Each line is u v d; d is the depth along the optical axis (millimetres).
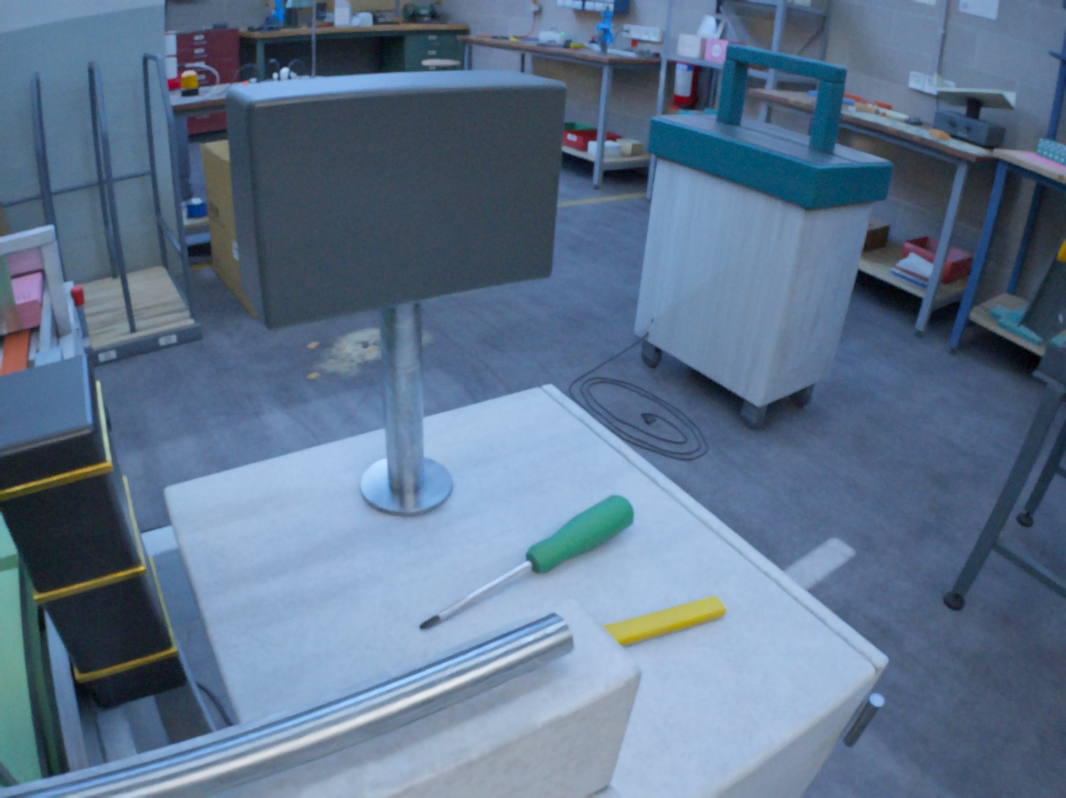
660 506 625
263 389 2230
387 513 593
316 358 2423
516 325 2733
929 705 1305
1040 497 1770
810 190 1735
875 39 3291
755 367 2076
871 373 2596
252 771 162
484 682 196
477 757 189
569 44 4582
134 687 439
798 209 1805
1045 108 2659
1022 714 1254
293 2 3091
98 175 2541
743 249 1996
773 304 1962
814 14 3533
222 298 2811
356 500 606
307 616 490
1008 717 1252
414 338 541
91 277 2764
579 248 3532
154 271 2856
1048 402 1257
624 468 670
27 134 2315
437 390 2291
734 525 1808
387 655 468
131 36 2396
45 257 854
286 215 417
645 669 471
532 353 2546
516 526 592
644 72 4717
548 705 204
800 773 508
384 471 633
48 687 611
